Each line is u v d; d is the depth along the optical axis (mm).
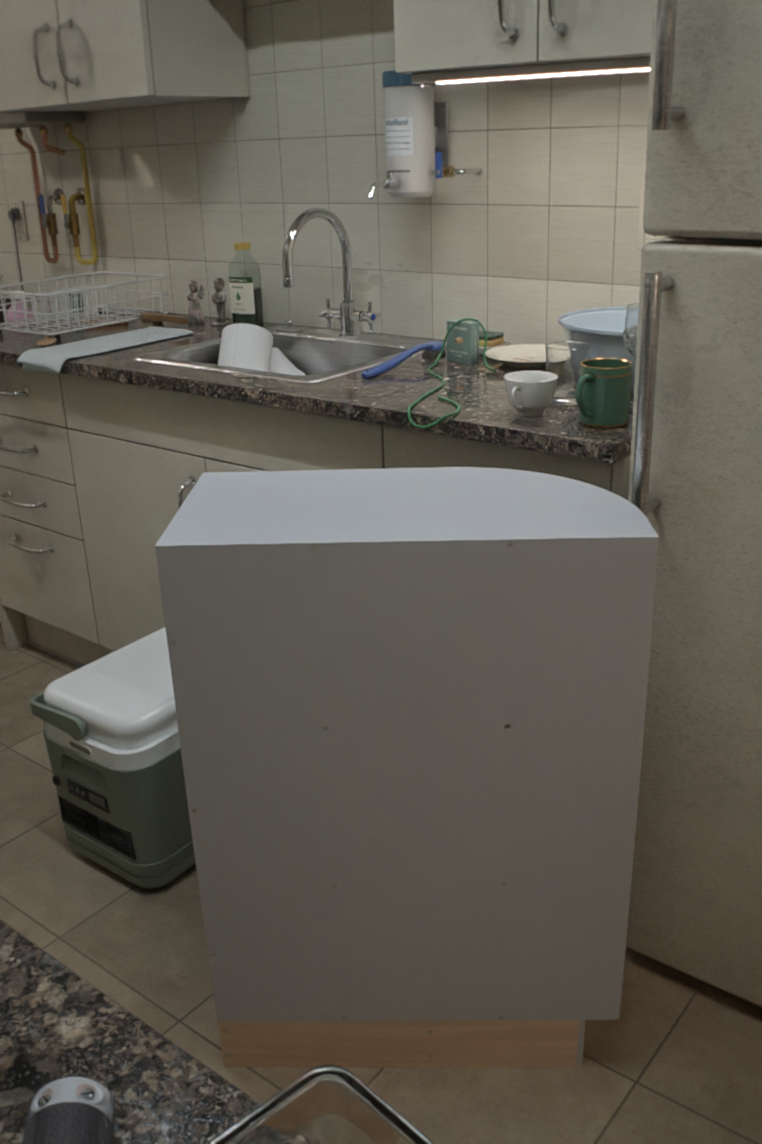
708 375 1348
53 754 1994
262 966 1515
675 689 1533
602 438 1567
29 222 3200
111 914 1937
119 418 2311
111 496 2425
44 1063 513
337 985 1526
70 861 2087
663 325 1364
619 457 1557
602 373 1584
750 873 1554
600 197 2043
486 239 2232
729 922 1606
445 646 1305
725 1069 1564
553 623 1289
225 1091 496
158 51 2261
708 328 1328
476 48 1757
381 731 1355
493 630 1295
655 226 1327
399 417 1765
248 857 1439
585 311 2005
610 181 2020
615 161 2000
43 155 3055
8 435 2620
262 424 2034
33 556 2732
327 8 2287
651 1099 1520
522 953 1493
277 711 1348
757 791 1501
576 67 1696
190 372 2130
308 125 2424
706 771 1545
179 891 1995
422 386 1937
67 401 2414
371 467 1895
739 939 1605
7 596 2890
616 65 1654
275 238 2600
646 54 1598
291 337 2509
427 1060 1584
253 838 1427
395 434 1835
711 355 1337
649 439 1371
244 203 2626
